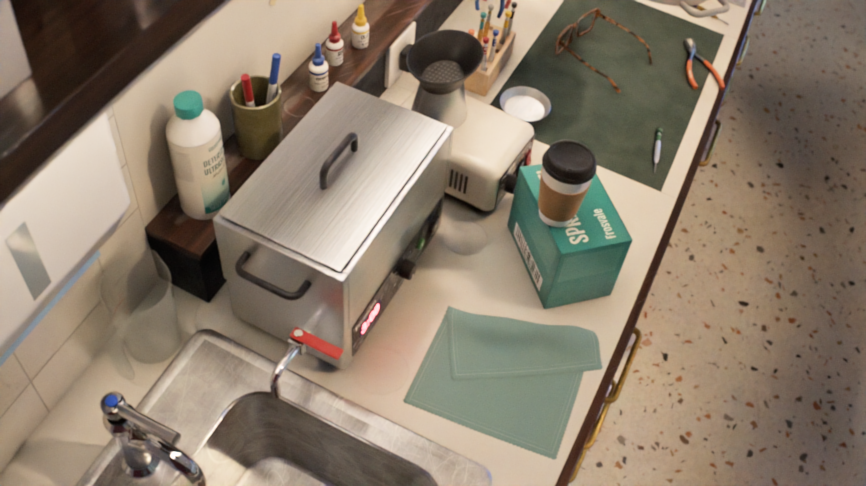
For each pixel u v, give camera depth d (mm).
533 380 1053
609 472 1944
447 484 953
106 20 543
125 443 862
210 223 1027
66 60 515
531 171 1115
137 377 1005
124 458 901
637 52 1501
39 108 485
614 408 2056
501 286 1142
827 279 2378
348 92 1060
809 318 2281
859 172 2690
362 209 940
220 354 1035
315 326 963
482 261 1166
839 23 3264
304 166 974
